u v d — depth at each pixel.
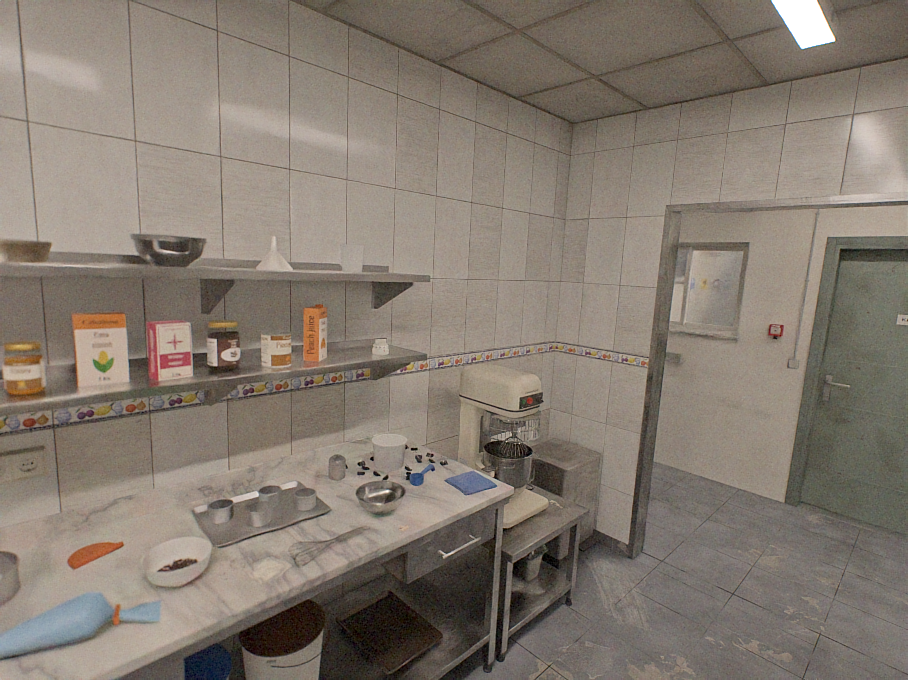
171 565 1.395
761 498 4.035
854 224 3.530
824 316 3.692
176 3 1.559
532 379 2.350
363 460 2.235
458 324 2.672
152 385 1.406
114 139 1.498
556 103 2.781
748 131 2.449
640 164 2.852
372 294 2.242
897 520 3.566
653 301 2.858
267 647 1.610
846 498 3.771
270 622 1.721
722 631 2.489
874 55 2.017
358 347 2.193
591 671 2.200
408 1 1.776
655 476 4.375
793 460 3.899
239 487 1.902
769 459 4.030
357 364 1.872
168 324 1.462
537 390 2.365
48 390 1.307
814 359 3.750
